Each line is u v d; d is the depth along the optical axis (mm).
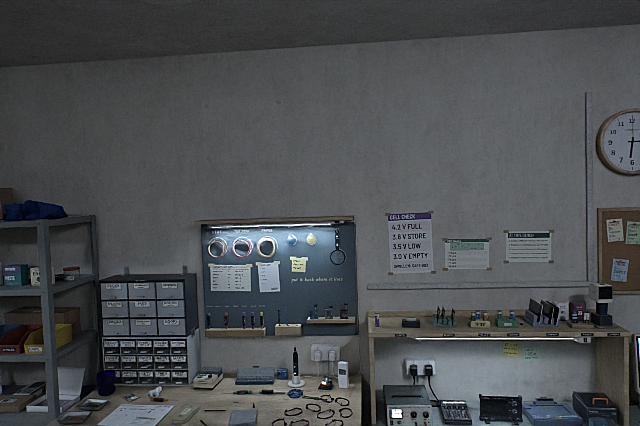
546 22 2072
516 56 2199
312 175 2322
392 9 1861
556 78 2186
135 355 2444
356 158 2297
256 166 2349
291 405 2025
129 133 2407
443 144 2252
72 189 2453
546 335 1964
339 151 2303
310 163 2321
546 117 2198
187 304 2273
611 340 2048
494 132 2225
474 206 2251
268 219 2248
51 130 2449
